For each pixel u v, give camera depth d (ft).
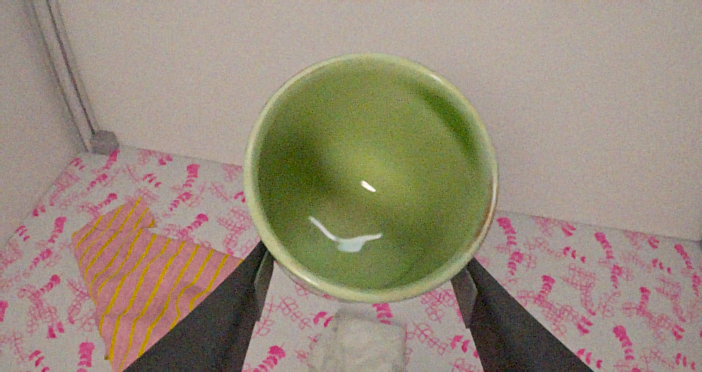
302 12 1.738
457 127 0.485
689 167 1.754
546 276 1.938
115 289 1.727
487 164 0.441
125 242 1.993
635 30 1.418
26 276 1.819
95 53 2.116
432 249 0.566
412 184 0.702
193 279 1.887
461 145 0.494
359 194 0.754
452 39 1.673
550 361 0.316
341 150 0.726
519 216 2.231
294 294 1.867
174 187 2.333
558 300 1.834
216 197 2.288
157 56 2.050
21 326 1.613
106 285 1.723
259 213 0.401
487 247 2.076
